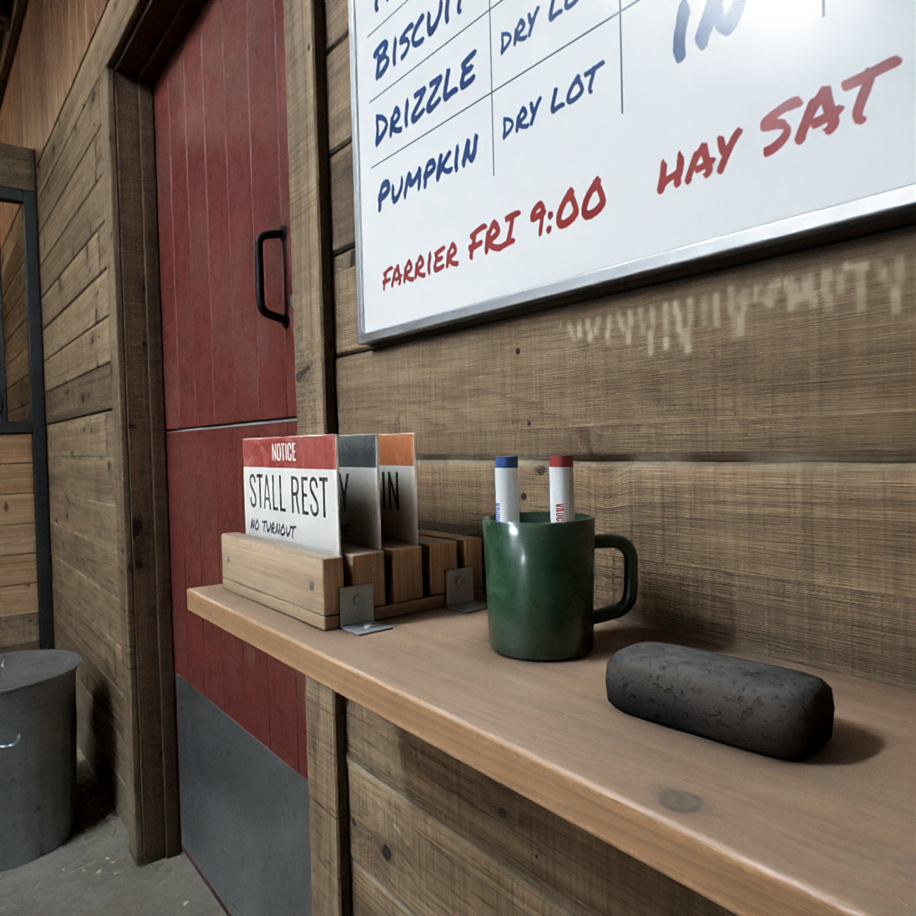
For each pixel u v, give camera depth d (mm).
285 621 617
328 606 581
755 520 492
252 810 1529
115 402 1927
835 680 434
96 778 2450
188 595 769
